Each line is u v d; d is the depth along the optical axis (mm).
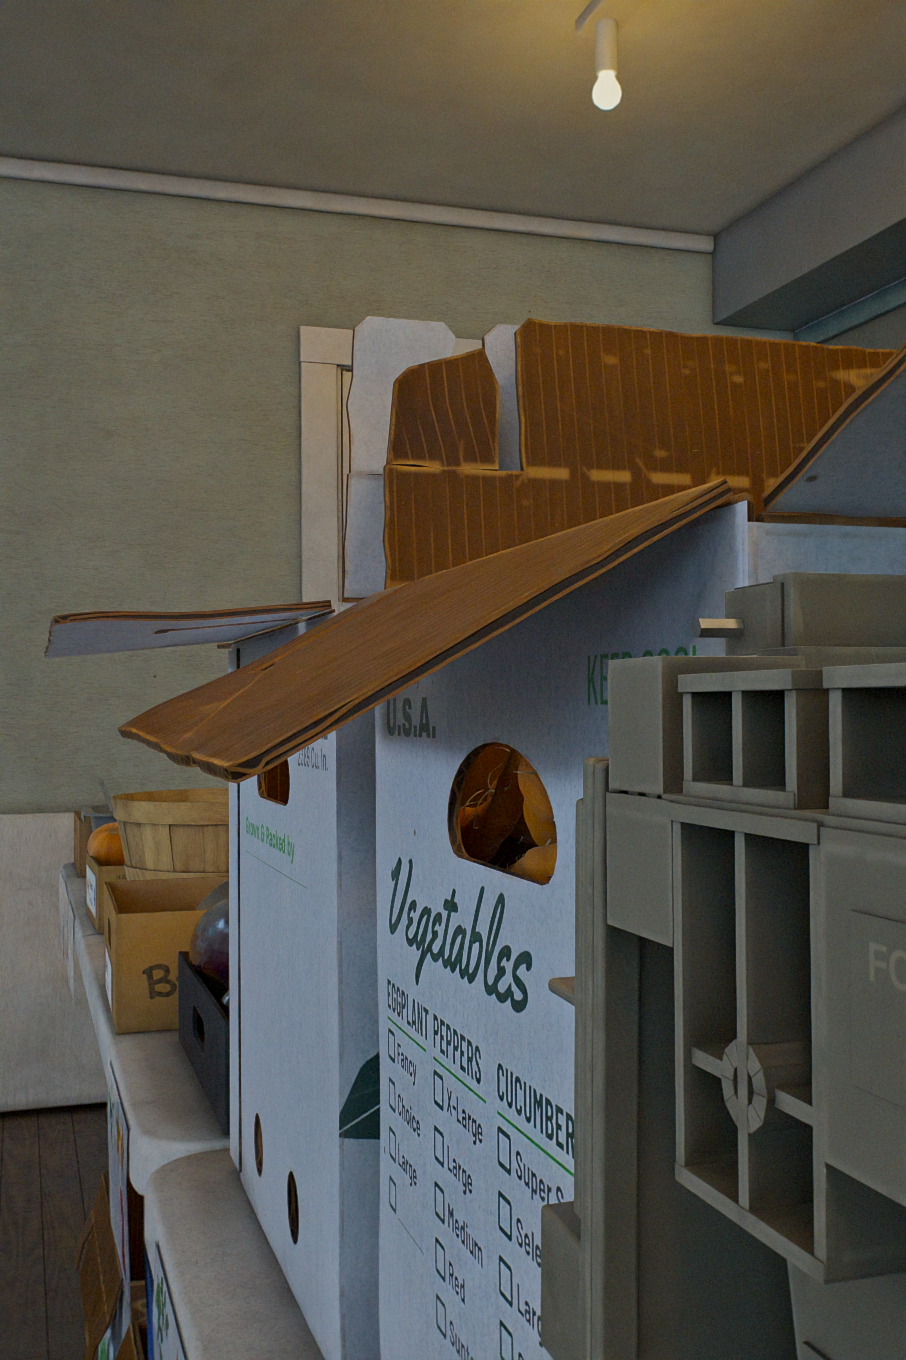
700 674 194
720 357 634
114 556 3776
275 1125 730
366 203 3990
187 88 3296
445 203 4061
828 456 262
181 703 467
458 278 4104
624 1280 231
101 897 1790
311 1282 643
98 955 1639
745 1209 181
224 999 1021
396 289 4044
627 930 216
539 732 387
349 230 4003
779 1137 182
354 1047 594
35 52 3110
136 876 1602
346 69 3204
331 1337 605
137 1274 2011
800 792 172
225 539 3871
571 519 598
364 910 596
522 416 599
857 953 155
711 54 3143
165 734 396
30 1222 2740
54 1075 3488
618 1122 230
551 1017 377
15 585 3693
